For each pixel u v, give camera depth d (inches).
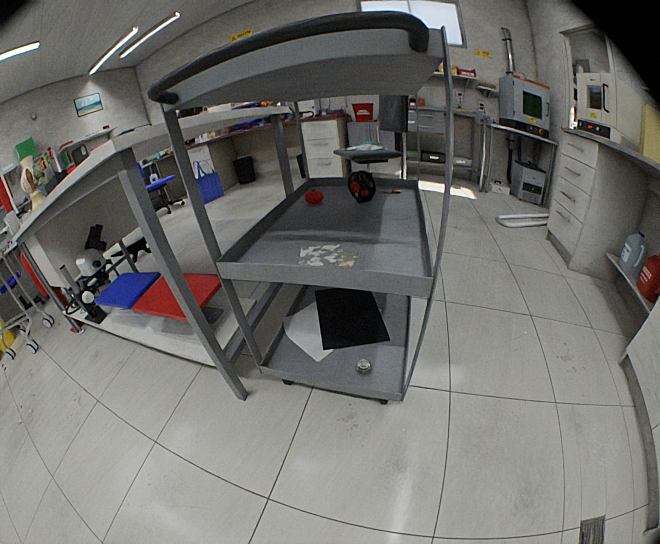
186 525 21.12
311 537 19.59
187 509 22.57
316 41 6.62
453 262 47.30
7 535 12.63
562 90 29.01
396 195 28.51
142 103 107.69
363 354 28.85
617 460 11.59
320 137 86.87
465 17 35.28
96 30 30.68
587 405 19.47
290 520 21.19
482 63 50.25
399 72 9.45
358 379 26.62
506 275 41.90
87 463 26.71
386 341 29.59
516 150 72.09
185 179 14.42
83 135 82.01
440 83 67.26
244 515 21.96
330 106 93.99
